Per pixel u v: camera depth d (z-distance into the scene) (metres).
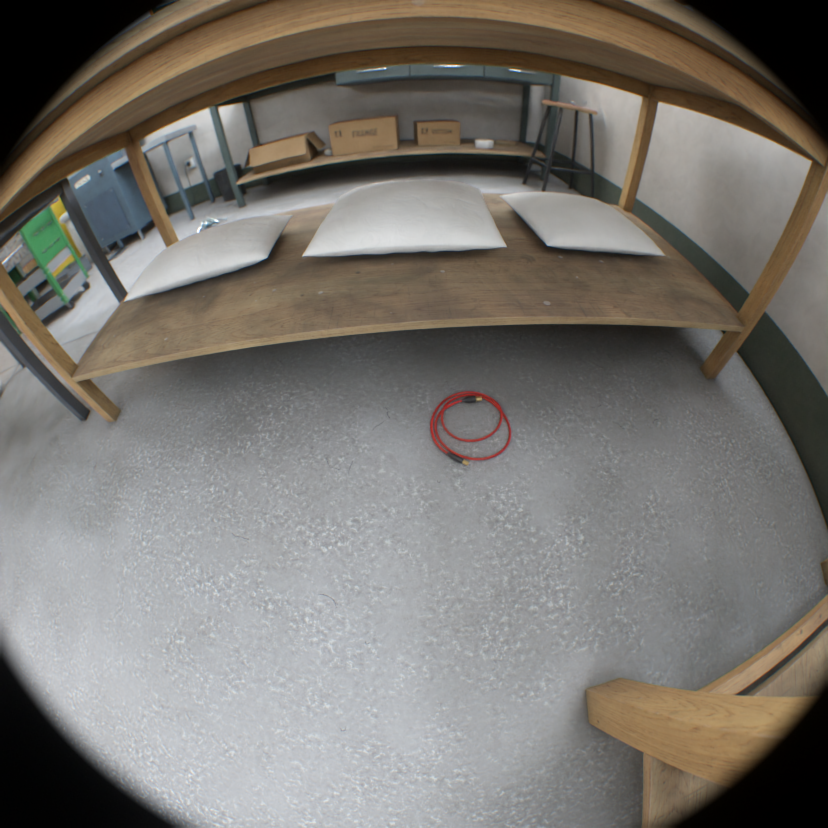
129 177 1.499
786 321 0.595
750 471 0.583
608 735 0.321
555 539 0.552
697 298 0.646
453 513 0.595
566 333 0.876
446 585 0.517
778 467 0.575
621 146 1.169
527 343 0.853
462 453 0.668
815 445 0.517
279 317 0.614
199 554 0.541
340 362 0.834
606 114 1.165
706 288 0.681
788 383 0.620
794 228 0.349
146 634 0.424
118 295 0.912
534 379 0.778
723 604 0.420
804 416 0.561
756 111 0.191
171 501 0.609
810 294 0.479
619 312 0.594
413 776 0.311
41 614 0.374
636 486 0.599
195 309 0.670
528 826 0.226
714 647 0.372
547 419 0.708
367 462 0.664
